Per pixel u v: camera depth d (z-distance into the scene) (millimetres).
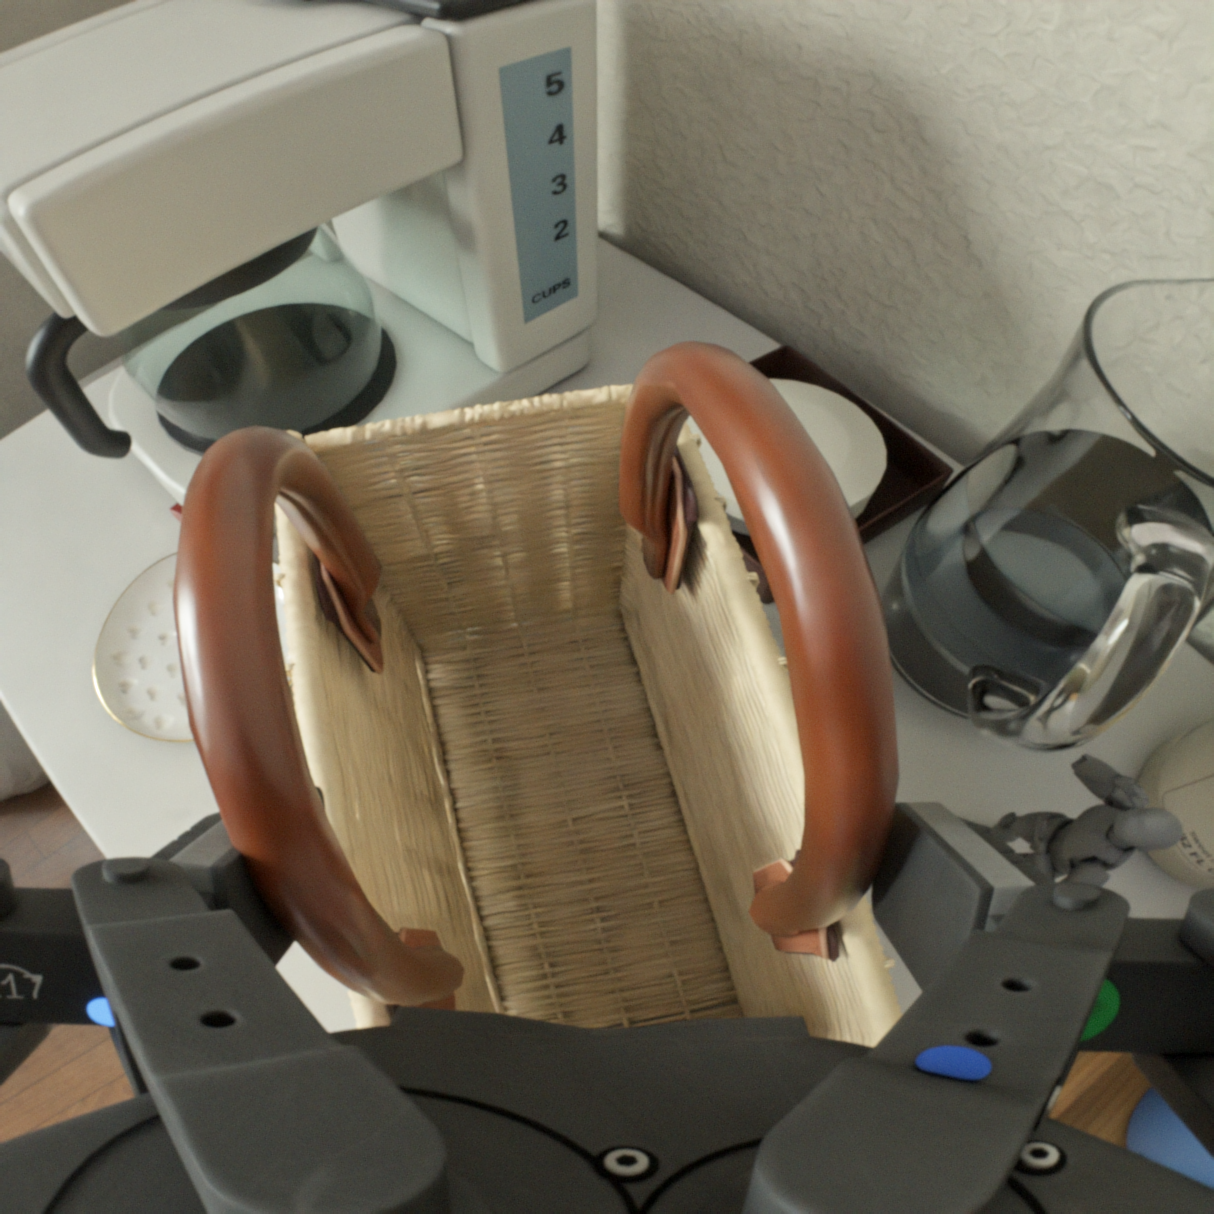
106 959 56
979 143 300
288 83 216
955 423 449
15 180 199
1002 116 280
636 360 477
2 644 399
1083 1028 58
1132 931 81
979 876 92
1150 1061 75
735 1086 53
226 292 313
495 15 237
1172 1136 247
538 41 256
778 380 425
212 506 103
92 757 372
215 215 239
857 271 417
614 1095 52
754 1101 51
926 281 387
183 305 313
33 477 447
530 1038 60
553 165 319
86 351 1092
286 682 99
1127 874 344
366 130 248
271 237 262
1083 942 71
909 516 430
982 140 298
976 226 338
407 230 382
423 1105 50
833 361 487
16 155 206
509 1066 56
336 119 237
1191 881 330
